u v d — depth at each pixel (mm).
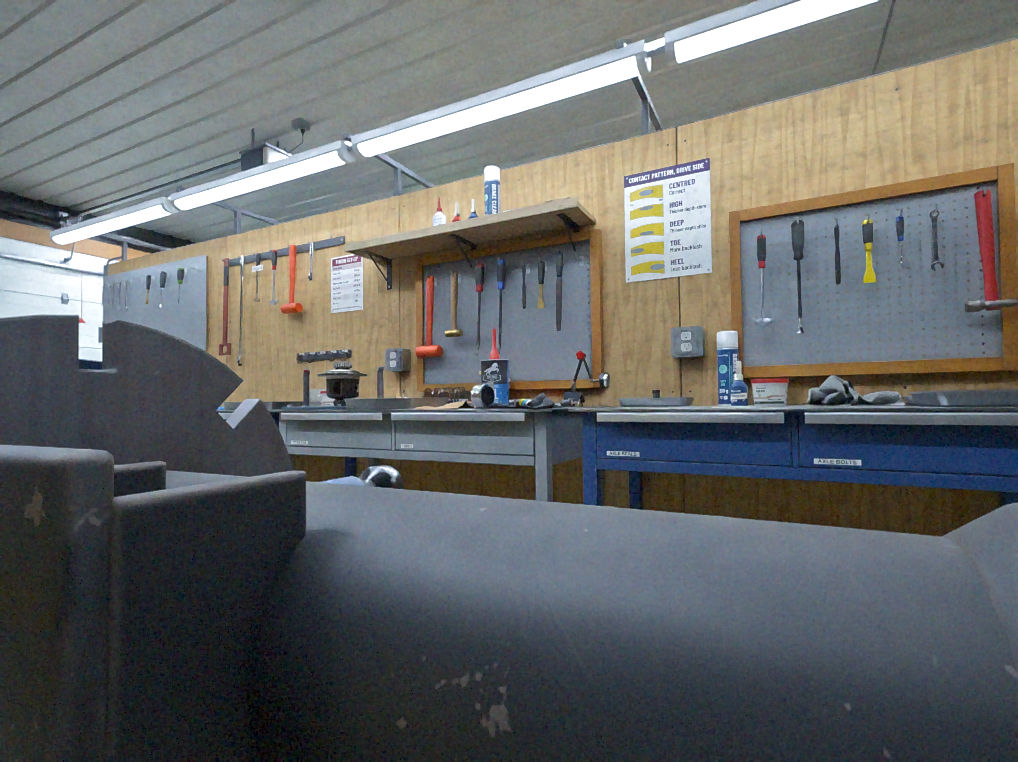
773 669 77
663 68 3697
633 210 1966
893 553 88
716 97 4031
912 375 1570
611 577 96
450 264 2321
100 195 5831
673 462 1365
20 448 101
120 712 95
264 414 289
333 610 113
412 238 2190
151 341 239
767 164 1763
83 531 91
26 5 3097
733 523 106
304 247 2772
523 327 2146
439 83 3802
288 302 2830
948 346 1516
